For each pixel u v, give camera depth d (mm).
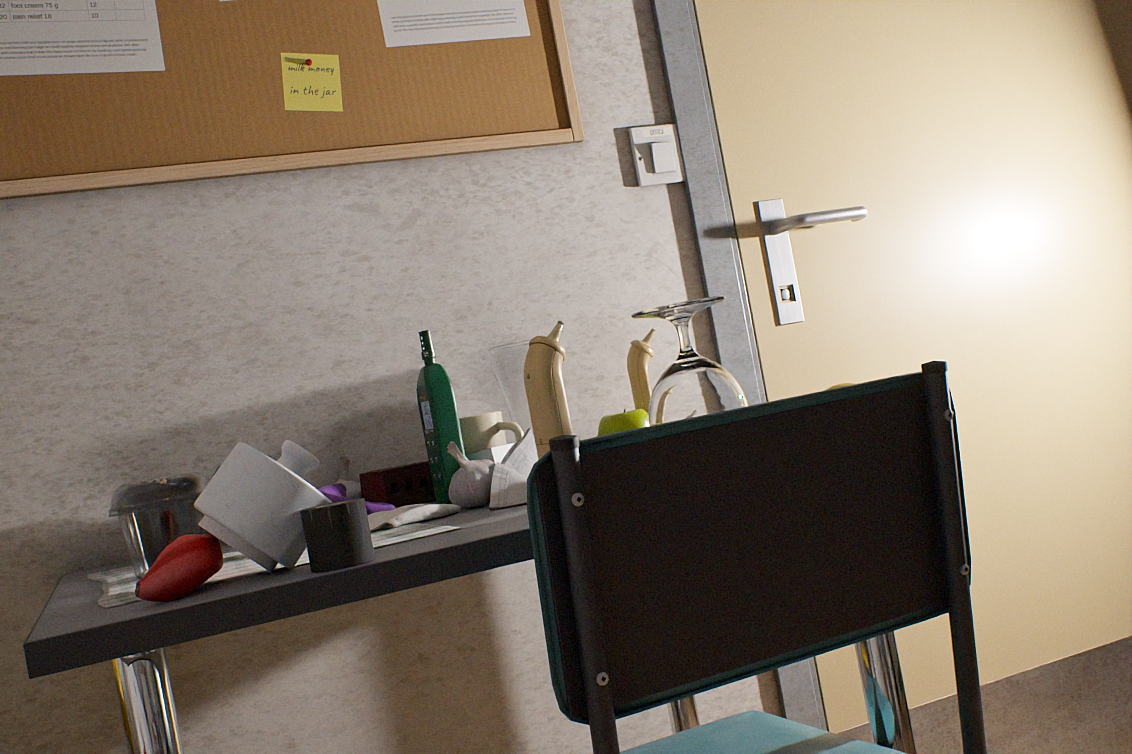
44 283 1364
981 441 1838
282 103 1466
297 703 1434
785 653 839
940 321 1825
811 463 841
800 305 1730
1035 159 1917
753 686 1663
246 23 1457
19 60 1359
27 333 1354
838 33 1793
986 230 1870
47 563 1345
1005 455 1853
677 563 795
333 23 1497
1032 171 1913
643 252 1647
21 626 1330
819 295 1748
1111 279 1958
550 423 1013
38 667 782
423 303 1527
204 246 1432
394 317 1512
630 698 783
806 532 841
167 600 863
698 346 1668
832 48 1787
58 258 1371
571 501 739
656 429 785
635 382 1515
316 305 1476
